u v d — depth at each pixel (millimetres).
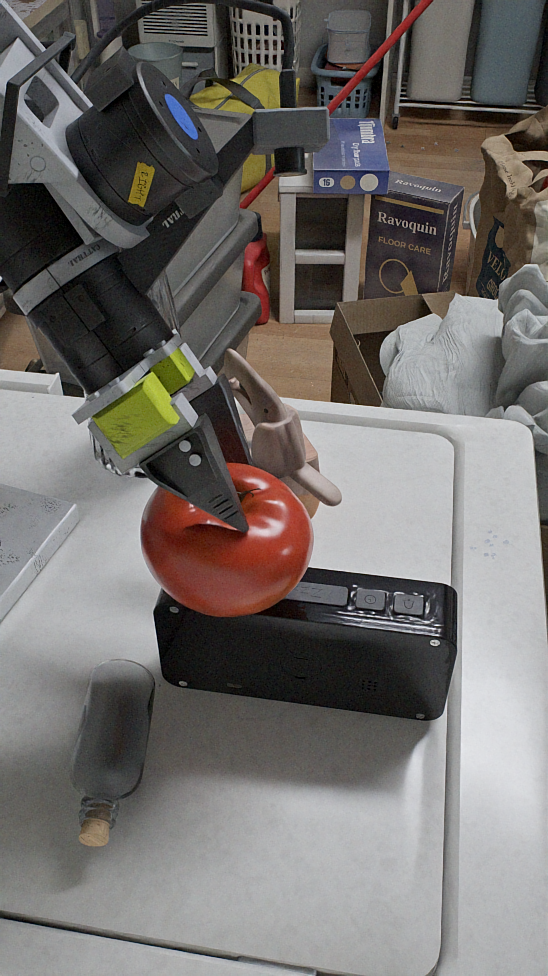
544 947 434
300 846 470
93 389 436
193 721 527
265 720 527
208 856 467
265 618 484
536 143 1715
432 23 3385
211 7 3569
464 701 539
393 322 1984
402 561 622
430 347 956
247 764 506
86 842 455
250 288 2449
